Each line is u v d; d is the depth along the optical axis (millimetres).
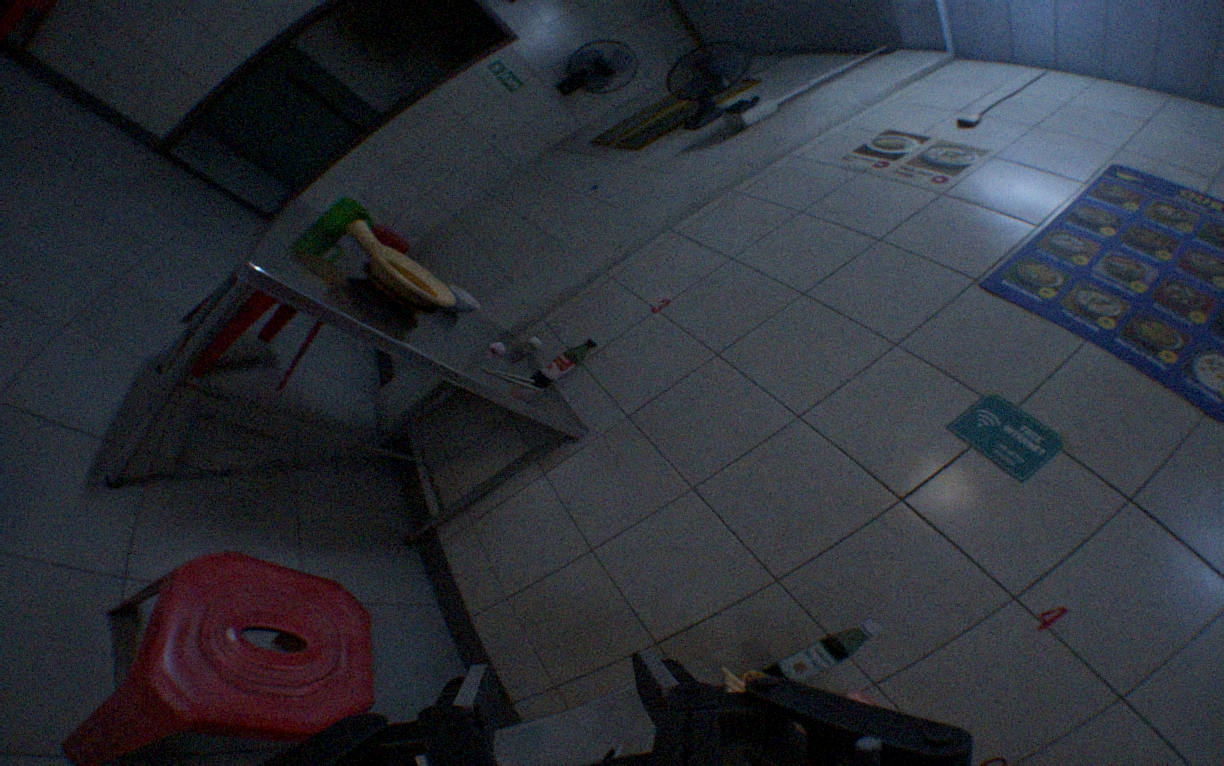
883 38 1561
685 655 766
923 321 917
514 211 2339
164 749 307
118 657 379
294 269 601
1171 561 439
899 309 962
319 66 2434
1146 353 617
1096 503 563
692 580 856
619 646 835
